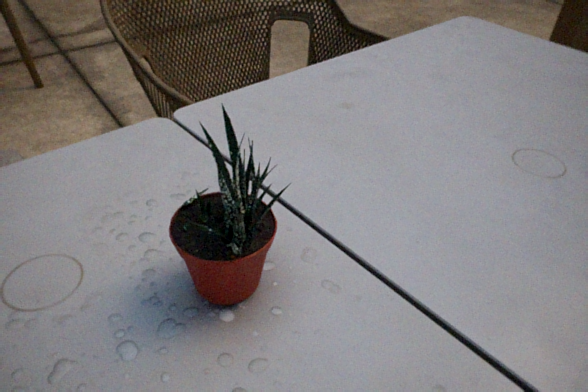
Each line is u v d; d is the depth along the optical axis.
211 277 0.365
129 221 0.480
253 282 0.392
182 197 0.513
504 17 3.472
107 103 2.162
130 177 0.536
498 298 0.427
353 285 0.430
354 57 0.841
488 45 0.924
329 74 0.780
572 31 2.365
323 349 0.376
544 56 0.895
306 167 0.570
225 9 1.241
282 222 0.491
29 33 2.752
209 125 0.634
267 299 0.412
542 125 0.684
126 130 0.613
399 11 3.448
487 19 3.414
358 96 0.724
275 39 2.888
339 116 0.672
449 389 0.356
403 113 0.689
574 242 0.491
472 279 0.443
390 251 0.466
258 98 0.701
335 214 0.505
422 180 0.562
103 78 2.355
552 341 0.394
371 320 0.401
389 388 0.354
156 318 0.391
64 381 0.344
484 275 0.448
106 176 0.535
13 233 0.458
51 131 1.955
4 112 2.052
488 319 0.408
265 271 0.437
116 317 0.389
